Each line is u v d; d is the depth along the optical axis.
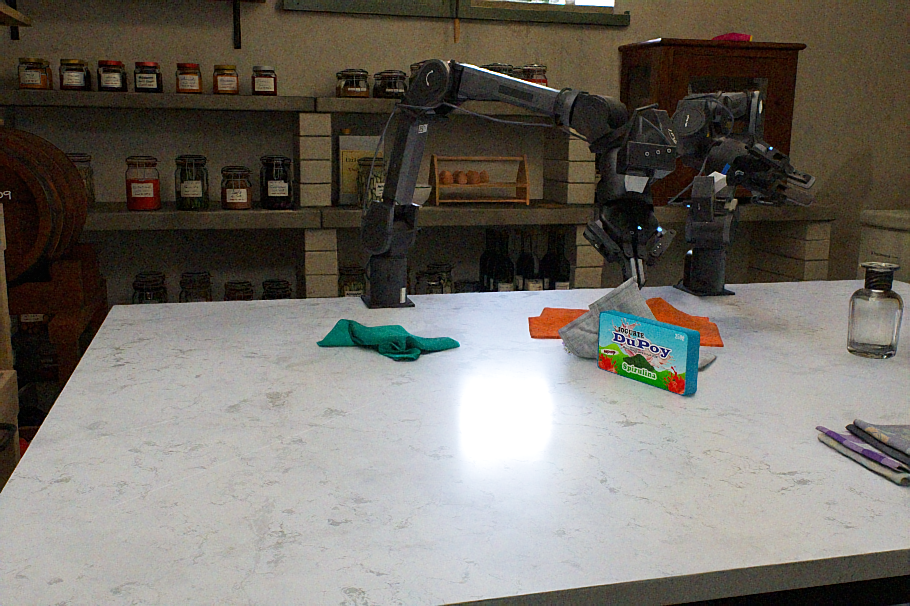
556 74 3.470
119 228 2.771
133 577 0.614
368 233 1.506
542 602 0.603
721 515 0.725
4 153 2.063
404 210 1.529
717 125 1.527
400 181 1.478
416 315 1.468
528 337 1.326
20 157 2.095
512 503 0.741
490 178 3.479
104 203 3.048
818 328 1.417
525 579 0.618
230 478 0.785
